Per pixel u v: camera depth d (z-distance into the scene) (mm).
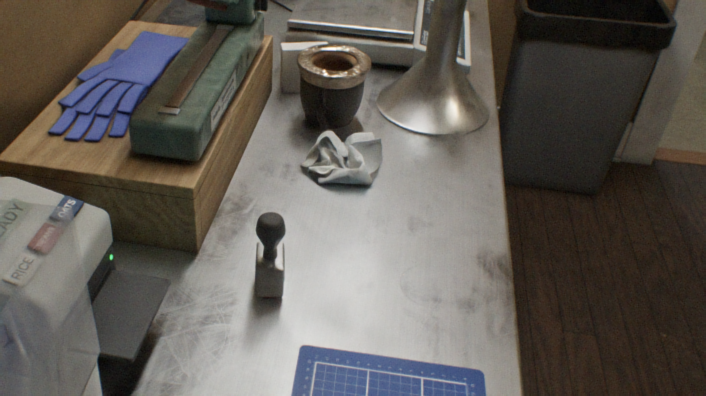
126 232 793
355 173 882
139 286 681
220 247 799
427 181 910
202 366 661
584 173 2281
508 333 700
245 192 885
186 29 1061
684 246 2125
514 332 701
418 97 1012
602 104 2123
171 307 722
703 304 1928
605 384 1703
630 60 2022
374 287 750
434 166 938
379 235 820
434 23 978
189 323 704
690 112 2792
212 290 743
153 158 776
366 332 698
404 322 710
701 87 2967
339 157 920
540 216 2235
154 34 1012
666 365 1753
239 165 934
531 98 2161
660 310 1907
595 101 2122
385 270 772
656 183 2392
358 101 993
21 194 657
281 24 1315
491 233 826
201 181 759
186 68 843
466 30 1238
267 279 712
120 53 976
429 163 944
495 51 2381
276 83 1124
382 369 657
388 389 639
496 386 647
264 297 732
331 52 1013
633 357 1772
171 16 1283
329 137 918
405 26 1143
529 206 2277
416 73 1023
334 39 1153
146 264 774
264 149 966
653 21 2092
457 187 900
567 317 1881
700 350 1794
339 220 842
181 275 761
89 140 799
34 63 1025
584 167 2268
